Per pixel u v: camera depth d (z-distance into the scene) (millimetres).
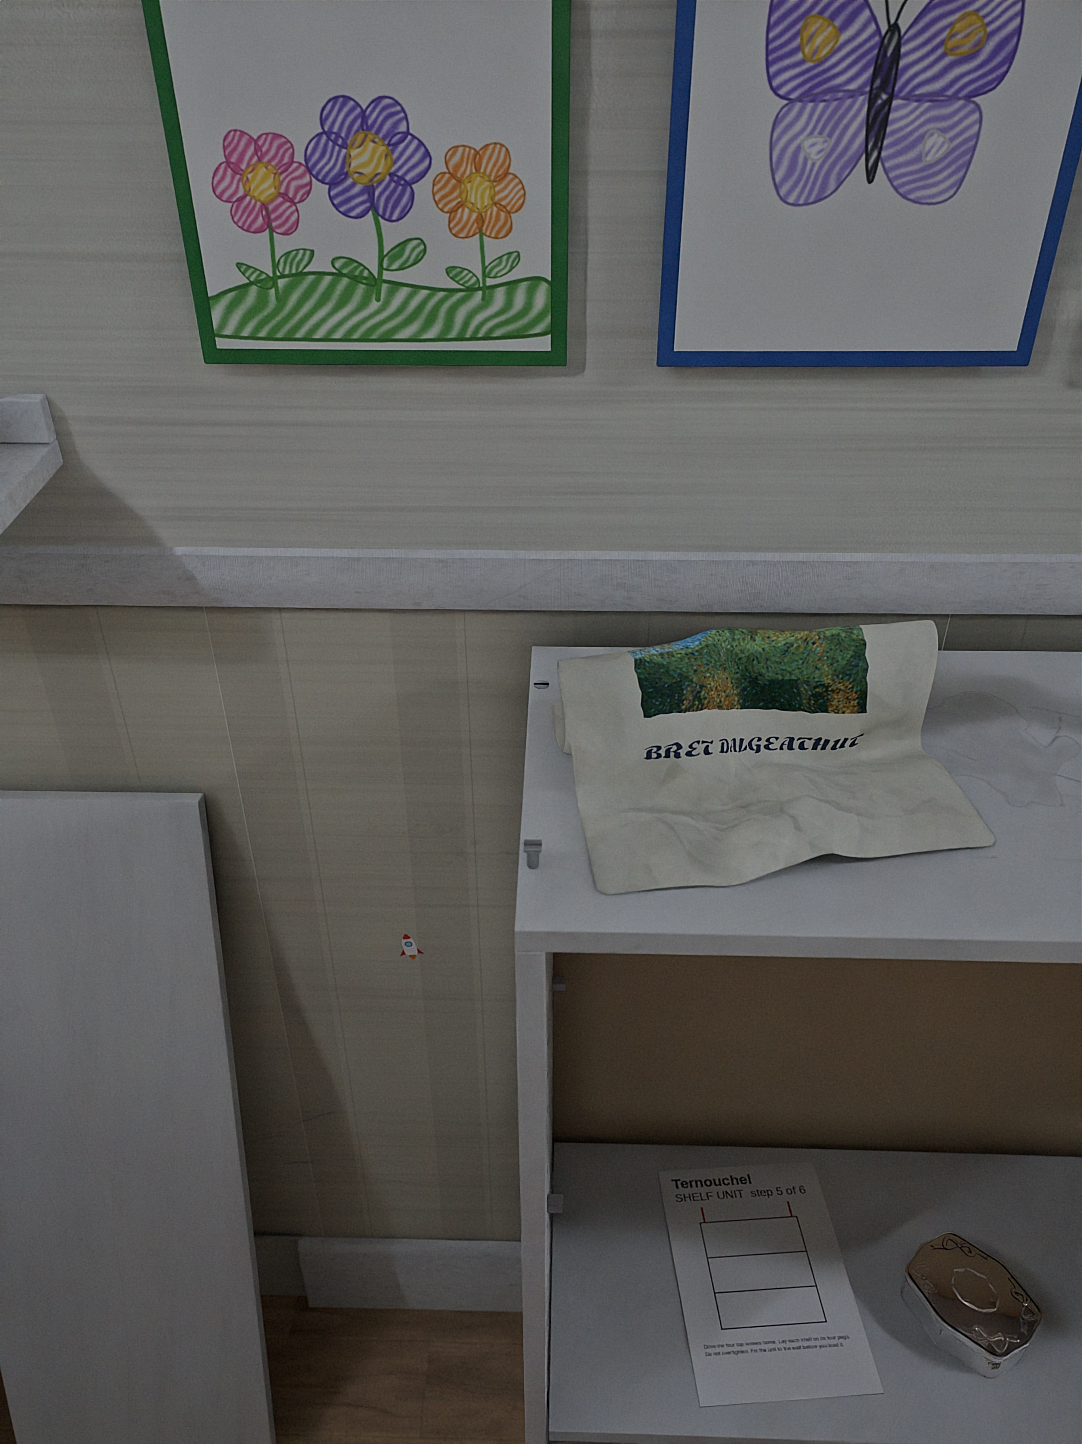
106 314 736
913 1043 1063
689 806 684
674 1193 1101
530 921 615
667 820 659
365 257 700
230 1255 1123
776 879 640
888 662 700
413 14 630
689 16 627
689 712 680
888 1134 1139
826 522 802
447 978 1073
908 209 677
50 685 898
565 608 840
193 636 869
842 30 628
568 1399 956
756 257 694
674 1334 998
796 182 670
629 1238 1067
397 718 906
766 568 819
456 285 708
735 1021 1054
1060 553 810
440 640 865
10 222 707
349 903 1022
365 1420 1279
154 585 837
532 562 821
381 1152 1227
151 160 684
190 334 741
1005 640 851
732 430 766
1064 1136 1132
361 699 897
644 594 829
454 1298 1359
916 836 653
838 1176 1117
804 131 656
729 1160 1131
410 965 1064
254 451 785
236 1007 1103
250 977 1079
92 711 911
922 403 753
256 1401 1196
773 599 829
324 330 725
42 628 869
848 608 833
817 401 754
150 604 849
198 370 754
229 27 636
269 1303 1383
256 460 788
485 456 782
